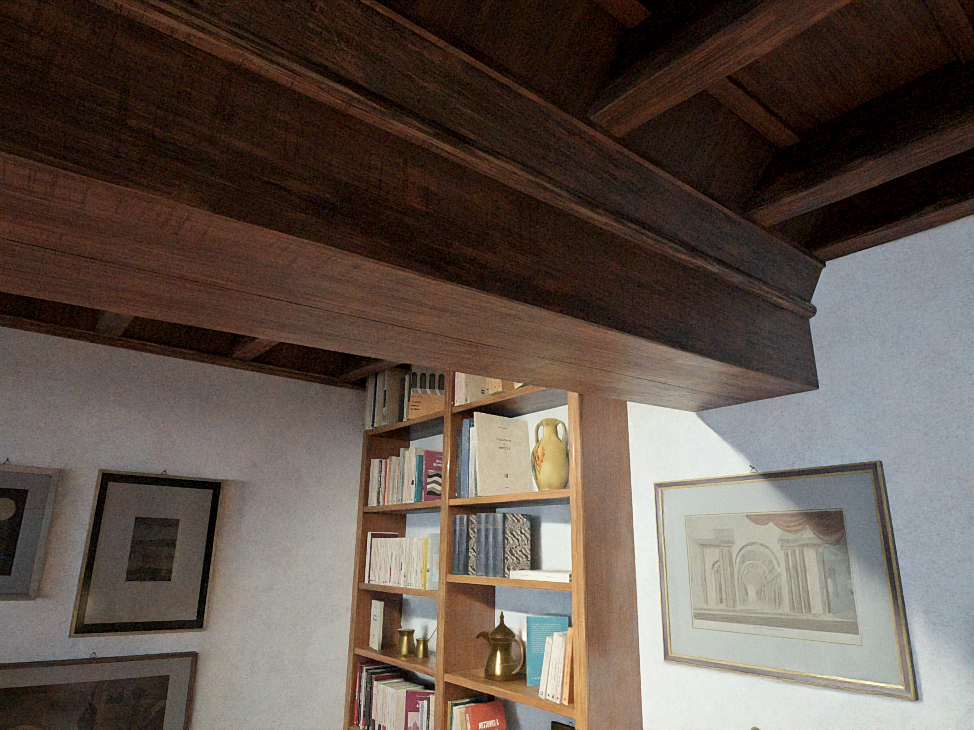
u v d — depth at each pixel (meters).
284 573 2.206
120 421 1.977
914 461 1.156
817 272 1.362
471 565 1.895
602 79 0.862
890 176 1.016
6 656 1.660
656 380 1.198
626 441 1.698
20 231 0.556
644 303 0.954
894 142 0.959
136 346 2.038
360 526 2.397
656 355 1.020
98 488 1.872
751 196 1.148
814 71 0.936
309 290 0.711
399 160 0.693
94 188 0.490
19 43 0.465
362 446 2.515
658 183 0.986
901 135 0.952
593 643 1.450
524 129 0.809
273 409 2.316
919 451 1.152
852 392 1.270
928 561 1.105
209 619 2.015
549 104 0.816
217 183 0.547
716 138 1.033
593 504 1.556
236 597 2.084
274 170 0.587
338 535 2.370
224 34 0.562
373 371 2.365
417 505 2.115
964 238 1.159
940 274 1.181
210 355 2.181
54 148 0.466
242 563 2.122
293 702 2.124
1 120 0.446
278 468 2.278
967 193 1.106
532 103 0.806
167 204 0.517
